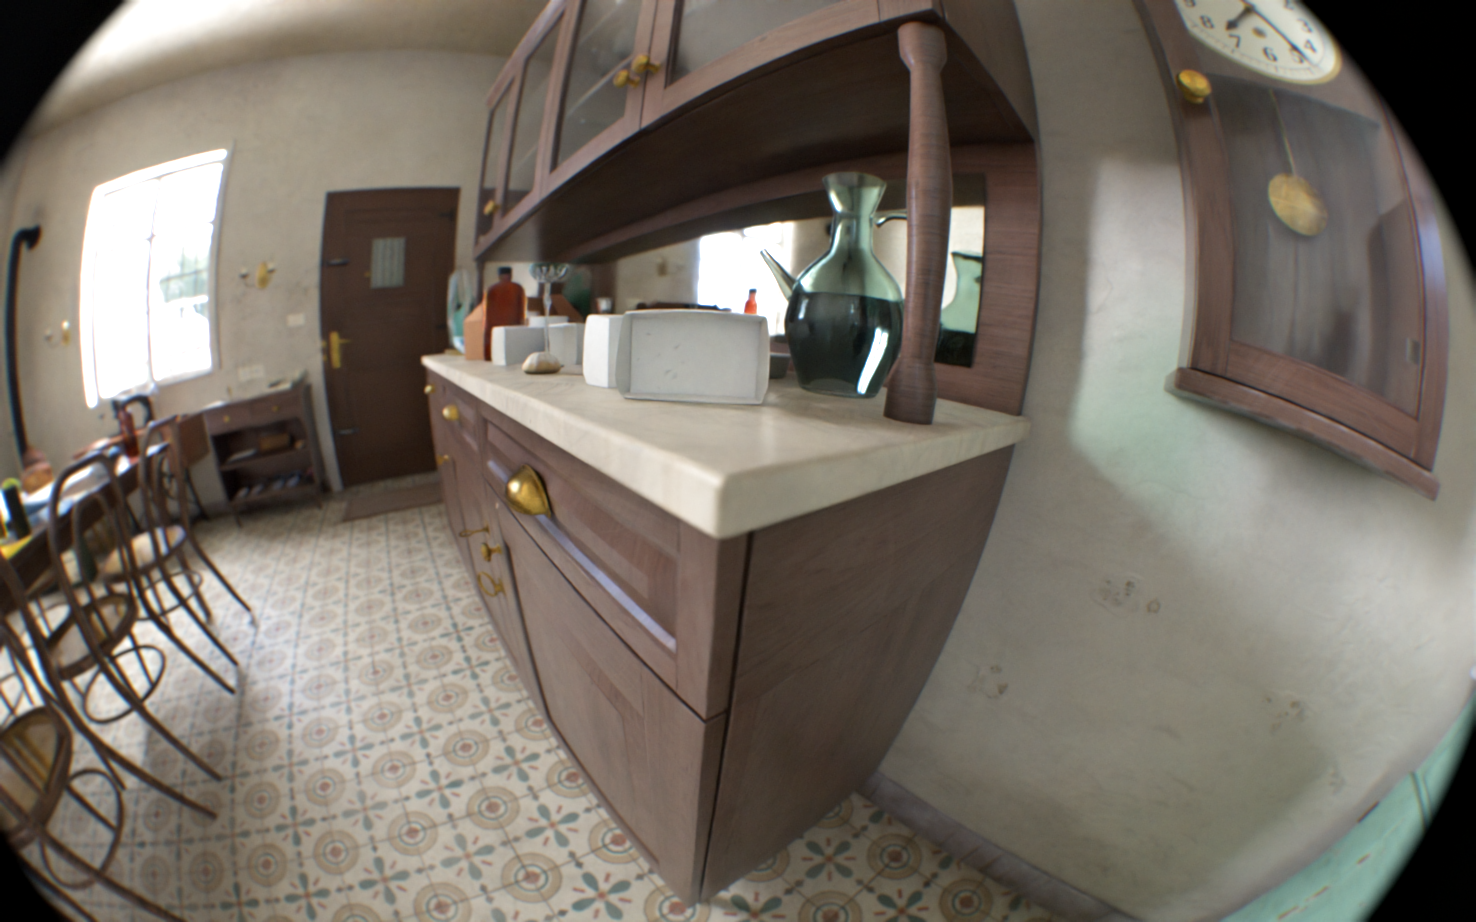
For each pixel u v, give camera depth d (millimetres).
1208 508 302
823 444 222
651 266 936
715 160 557
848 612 310
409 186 1891
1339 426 105
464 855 588
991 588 556
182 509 796
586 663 435
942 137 219
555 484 376
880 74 263
